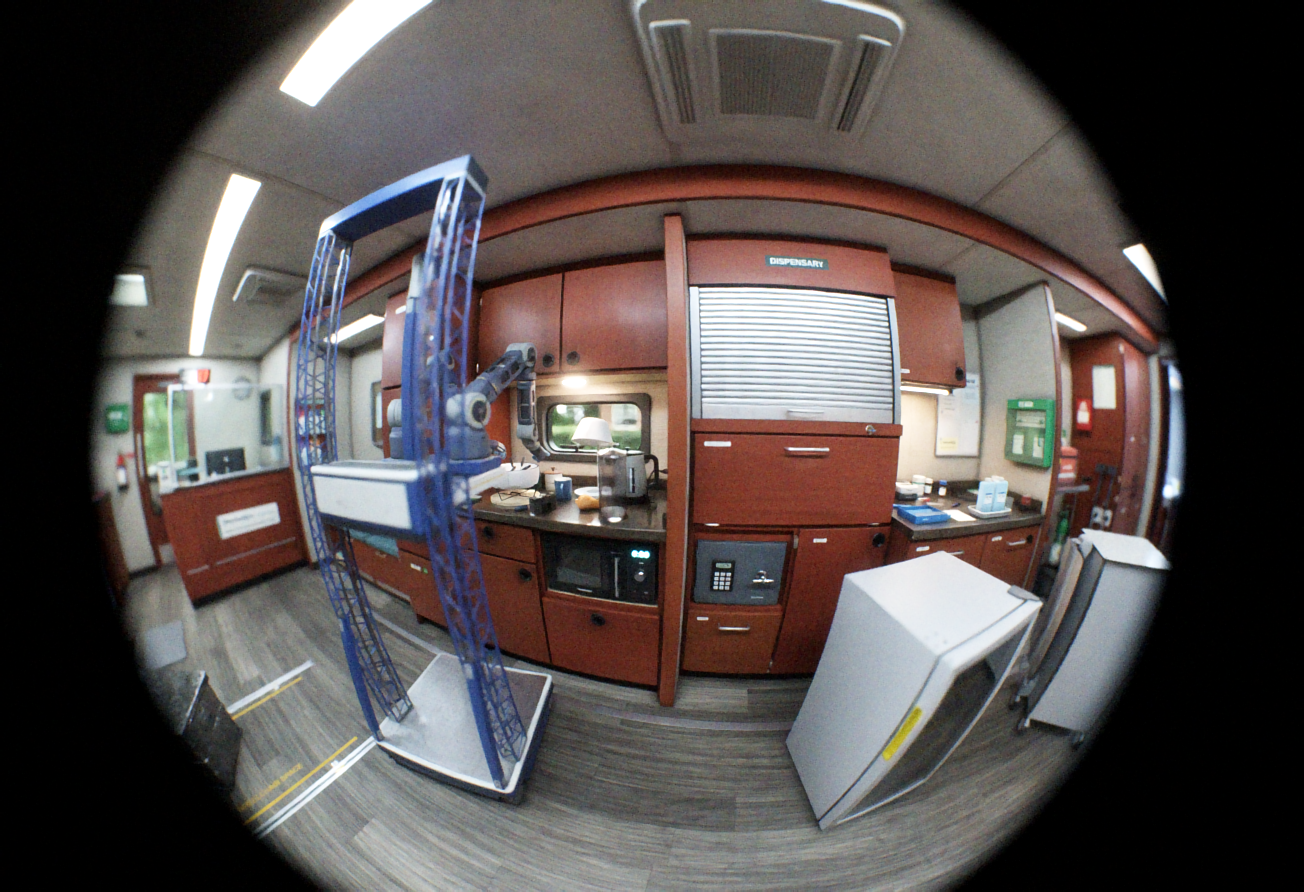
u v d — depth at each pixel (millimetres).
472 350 1457
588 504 1270
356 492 569
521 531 1226
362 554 1770
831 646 742
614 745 919
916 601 540
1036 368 693
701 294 1128
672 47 320
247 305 927
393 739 599
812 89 367
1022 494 805
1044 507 646
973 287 905
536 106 515
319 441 1947
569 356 1355
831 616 1091
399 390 1338
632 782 736
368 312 1496
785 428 1080
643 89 484
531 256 1232
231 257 490
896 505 1112
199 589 646
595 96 505
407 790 489
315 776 321
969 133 258
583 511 1280
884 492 1003
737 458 1132
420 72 282
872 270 921
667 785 718
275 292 931
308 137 281
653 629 1139
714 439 1145
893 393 979
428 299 555
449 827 406
